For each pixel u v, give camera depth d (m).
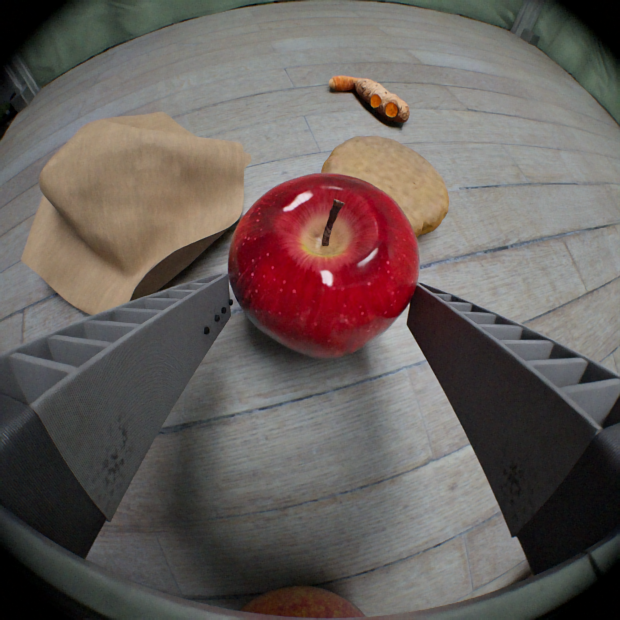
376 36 0.291
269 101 0.224
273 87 0.232
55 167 0.110
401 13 0.353
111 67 0.285
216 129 0.211
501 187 0.198
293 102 0.223
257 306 0.091
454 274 0.171
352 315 0.084
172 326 0.065
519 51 0.350
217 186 0.160
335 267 0.082
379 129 0.212
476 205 0.189
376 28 0.305
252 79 0.239
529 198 0.196
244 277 0.090
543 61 0.356
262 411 0.145
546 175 0.209
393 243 0.087
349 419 0.144
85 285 0.159
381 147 0.162
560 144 0.233
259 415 0.144
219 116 0.217
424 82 0.246
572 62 0.341
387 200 0.095
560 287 0.171
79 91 0.267
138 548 0.114
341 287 0.081
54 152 0.217
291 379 0.150
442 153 0.206
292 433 0.142
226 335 0.157
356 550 0.121
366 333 0.091
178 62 0.265
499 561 0.112
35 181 0.204
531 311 0.164
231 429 0.141
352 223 0.095
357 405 0.146
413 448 0.139
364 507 0.129
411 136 0.211
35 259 0.130
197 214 0.164
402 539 0.122
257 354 0.154
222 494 0.130
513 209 0.191
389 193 0.152
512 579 0.106
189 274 0.168
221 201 0.165
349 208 0.094
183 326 0.072
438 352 0.081
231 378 0.150
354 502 0.130
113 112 0.232
